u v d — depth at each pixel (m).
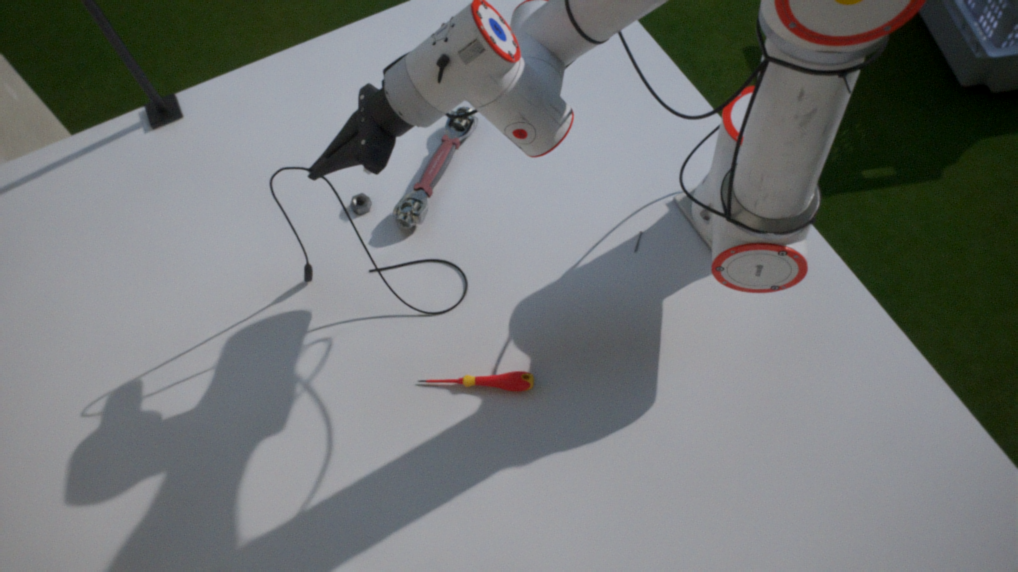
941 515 0.948
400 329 1.145
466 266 1.189
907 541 0.937
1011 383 1.923
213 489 1.047
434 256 1.203
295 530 1.010
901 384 1.036
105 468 1.076
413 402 1.085
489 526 0.991
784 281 0.970
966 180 2.234
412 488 1.024
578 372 1.086
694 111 1.303
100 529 1.033
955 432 0.997
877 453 0.993
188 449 1.079
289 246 1.237
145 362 1.155
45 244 1.284
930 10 2.502
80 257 1.264
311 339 1.149
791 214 0.879
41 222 1.309
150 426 1.102
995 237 2.133
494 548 0.977
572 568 0.956
